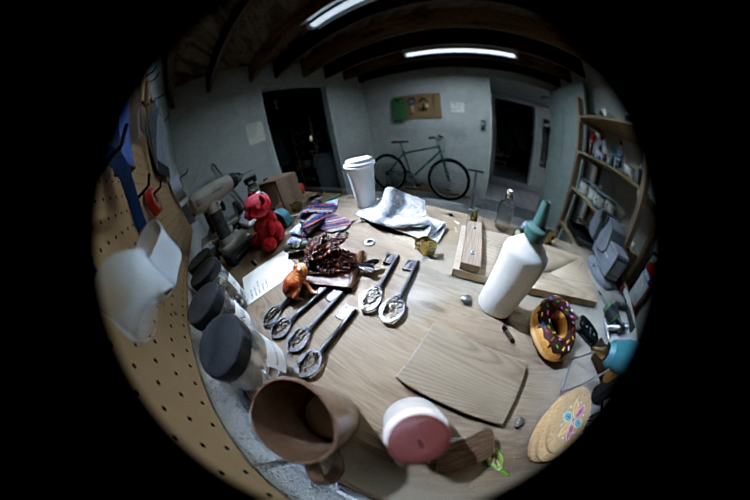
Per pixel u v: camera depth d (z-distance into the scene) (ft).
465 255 0.820
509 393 0.285
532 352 0.401
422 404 0.281
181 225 1.025
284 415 0.284
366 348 0.631
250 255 1.320
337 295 0.851
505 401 0.267
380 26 1.993
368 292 0.877
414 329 0.672
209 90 1.715
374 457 0.227
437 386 0.411
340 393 0.434
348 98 6.711
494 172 11.564
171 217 0.763
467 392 0.359
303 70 4.031
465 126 6.043
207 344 0.291
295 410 0.344
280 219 1.549
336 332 0.679
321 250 0.971
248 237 1.382
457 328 0.629
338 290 0.885
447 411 0.350
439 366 0.472
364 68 5.103
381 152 9.517
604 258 0.358
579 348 0.240
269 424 0.203
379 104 7.504
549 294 0.546
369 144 9.293
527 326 0.509
